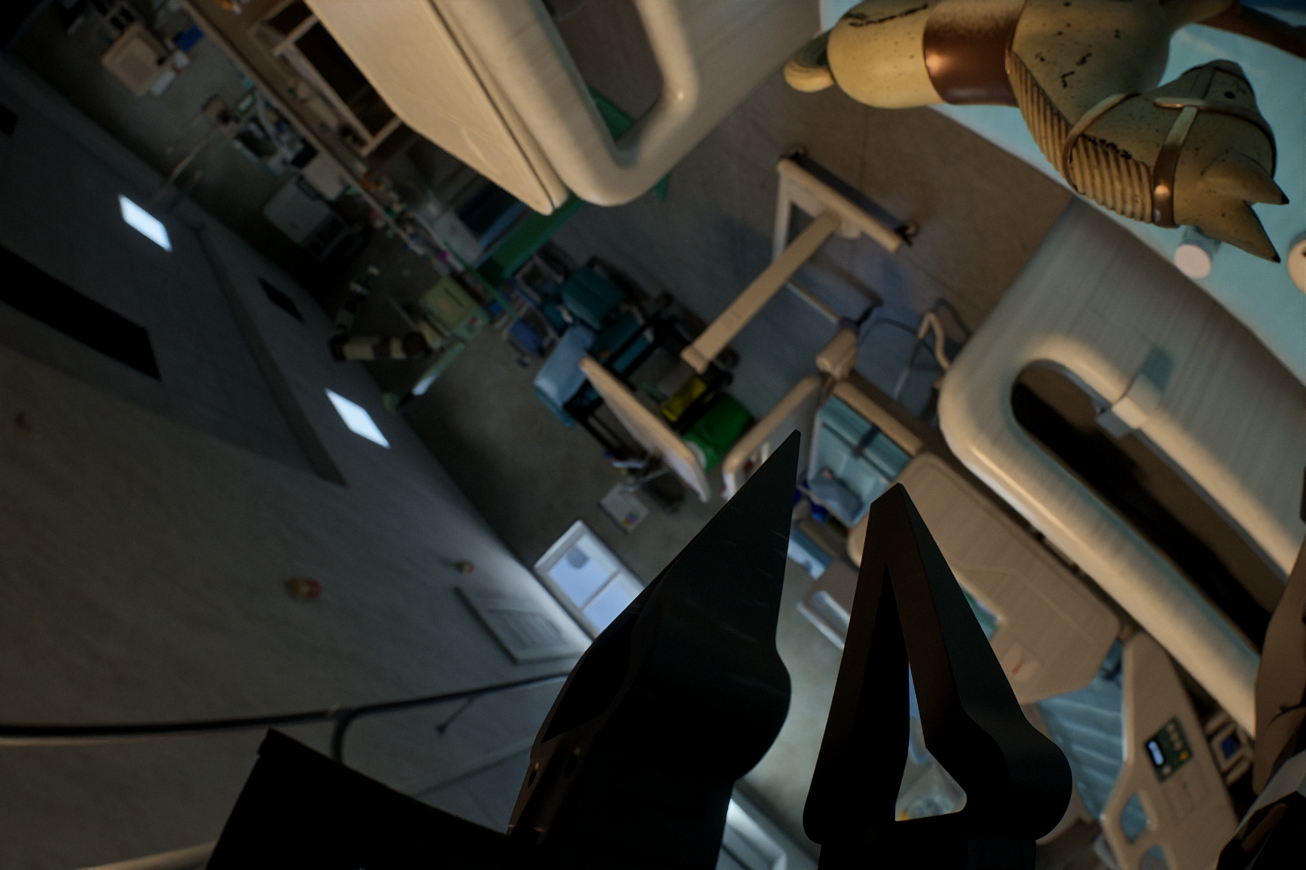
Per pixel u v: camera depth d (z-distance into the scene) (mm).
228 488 2311
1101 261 415
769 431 1498
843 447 1502
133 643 1237
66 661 983
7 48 2682
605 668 100
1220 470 340
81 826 712
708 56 465
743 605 83
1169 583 329
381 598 2767
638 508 5363
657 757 65
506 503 5686
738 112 1715
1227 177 98
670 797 62
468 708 2551
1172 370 373
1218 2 156
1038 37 163
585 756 63
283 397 3970
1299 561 112
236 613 1751
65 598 1111
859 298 2099
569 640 4511
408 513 4091
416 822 54
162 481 1899
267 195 6051
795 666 4614
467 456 5955
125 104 4079
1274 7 156
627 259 4091
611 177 491
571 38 2033
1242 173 94
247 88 5011
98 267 2764
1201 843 835
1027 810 69
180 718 1195
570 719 96
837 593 2979
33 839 591
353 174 2614
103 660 1097
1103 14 144
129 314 2795
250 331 4322
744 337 3527
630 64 1916
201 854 967
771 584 88
